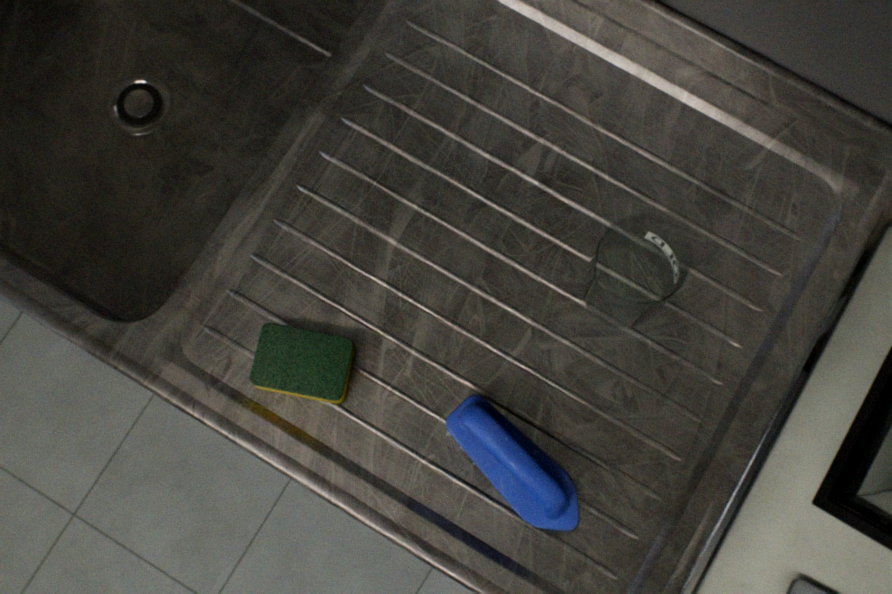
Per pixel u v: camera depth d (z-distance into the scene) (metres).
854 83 1.083
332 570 1.939
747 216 1.163
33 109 1.483
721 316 1.137
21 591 1.928
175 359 1.119
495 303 1.138
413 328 1.133
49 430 1.995
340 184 1.170
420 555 1.073
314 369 1.089
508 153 1.179
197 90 1.490
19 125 1.477
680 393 1.118
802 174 1.174
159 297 1.422
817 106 1.137
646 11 1.155
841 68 1.072
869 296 1.279
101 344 1.121
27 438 1.991
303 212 1.162
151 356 1.119
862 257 1.439
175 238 1.441
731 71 1.169
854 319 1.273
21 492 1.969
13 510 1.961
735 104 1.186
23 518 1.958
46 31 1.510
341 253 1.152
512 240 1.156
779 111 1.184
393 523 1.080
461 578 1.067
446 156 1.178
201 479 1.975
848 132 1.149
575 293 1.143
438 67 1.202
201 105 1.485
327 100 1.187
